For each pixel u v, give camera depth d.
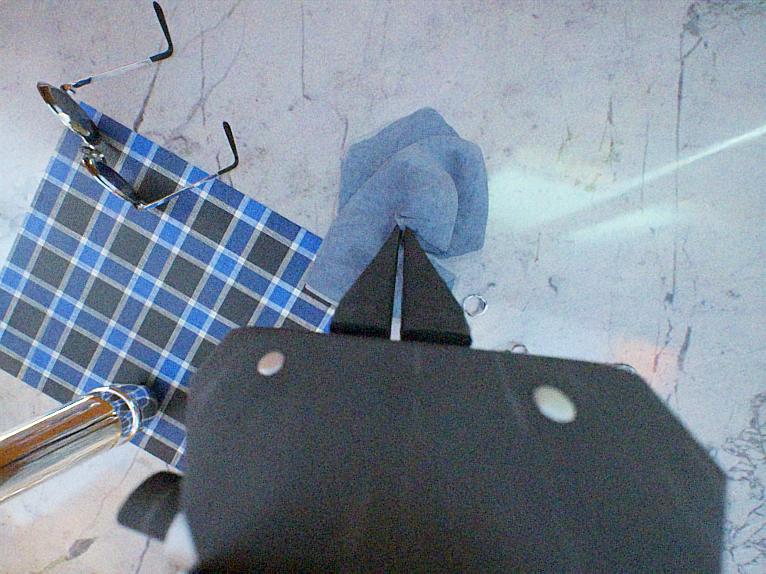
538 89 0.158
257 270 0.174
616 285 0.166
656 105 0.156
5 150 0.176
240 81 0.165
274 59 0.163
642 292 0.166
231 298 0.176
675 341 0.167
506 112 0.160
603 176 0.161
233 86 0.166
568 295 0.168
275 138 0.168
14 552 0.203
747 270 0.162
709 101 0.155
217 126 0.168
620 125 0.158
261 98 0.166
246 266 0.174
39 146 0.175
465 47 0.158
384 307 0.061
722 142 0.156
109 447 0.147
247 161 0.170
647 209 0.161
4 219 0.180
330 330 0.061
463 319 0.054
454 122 0.162
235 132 0.168
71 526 0.198
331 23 0.160
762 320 0.164
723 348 0.166
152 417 0.171
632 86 0.156
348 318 0.057
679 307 0.165
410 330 0.053
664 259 0.163
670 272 0.164
